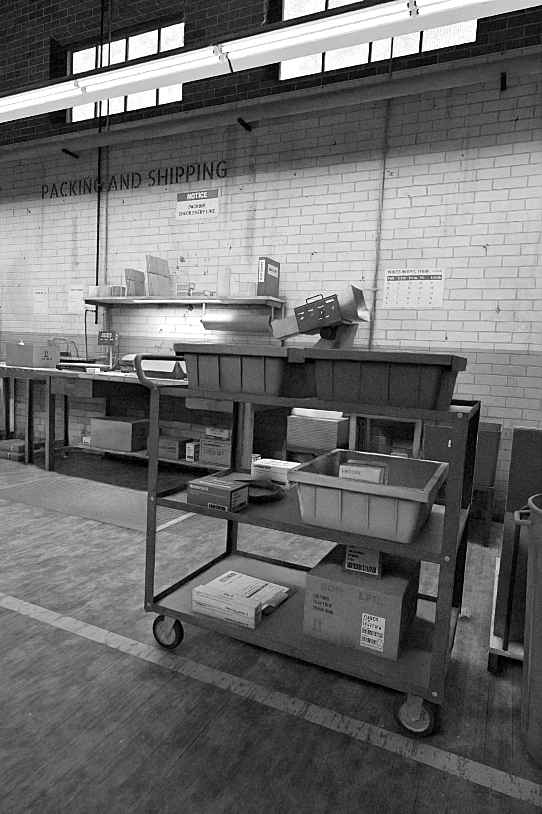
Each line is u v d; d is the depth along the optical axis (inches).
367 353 56.22
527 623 56.63
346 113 150.93
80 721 57.04
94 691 62.16
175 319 181.88
